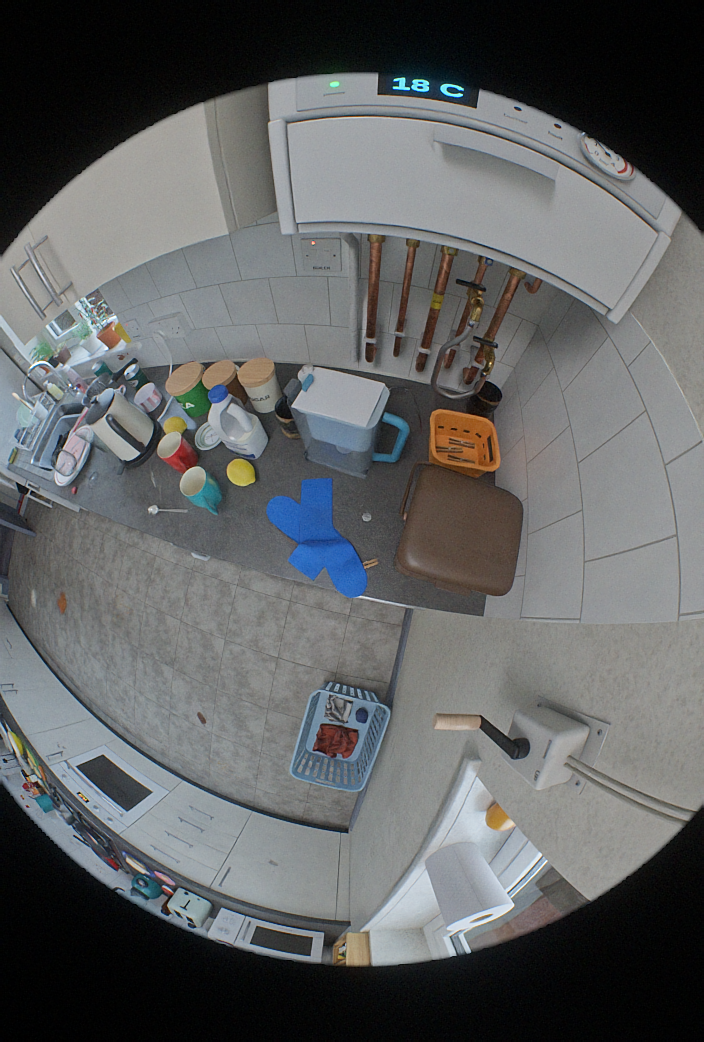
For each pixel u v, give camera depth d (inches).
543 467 16.41
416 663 38.47
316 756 44.18
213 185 3.31
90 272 4.97
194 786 36.01
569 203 2.44
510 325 17.96
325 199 5.16
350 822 37.11
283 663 51.55
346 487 24.41
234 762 43.04
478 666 19.76
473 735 15.89
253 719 47.21
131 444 20.40
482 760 13.11
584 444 11.88
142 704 45.07
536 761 6.76
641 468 7.45
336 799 41.22
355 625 54.41
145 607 53.05
